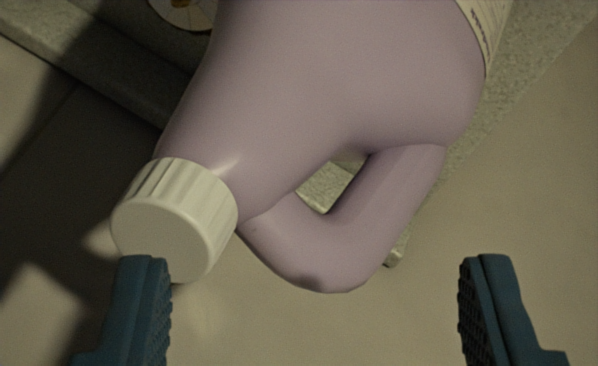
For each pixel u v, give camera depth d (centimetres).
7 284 50.6
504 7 45.5
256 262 58.2
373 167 38.6
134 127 60.1
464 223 67.7
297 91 34.2
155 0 55.4
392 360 58.4
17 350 48.8
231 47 34.8
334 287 34.9
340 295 59.5
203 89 33.4
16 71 58.7
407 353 59.2
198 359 52.9
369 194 37.4
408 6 38.5
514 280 25.0
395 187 38.3
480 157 72.5
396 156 39.4
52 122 57.7
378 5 37.7
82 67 59.1
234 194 31.8
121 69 60.0
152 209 29.9
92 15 61.8
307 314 57.6
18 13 59.1
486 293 24.4
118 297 24.3
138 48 61.6
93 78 59.4
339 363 56.6
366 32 37.0
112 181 57.1
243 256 58.1
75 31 60.2
